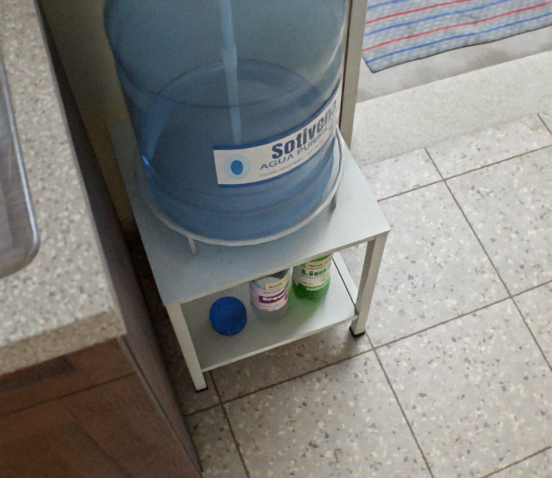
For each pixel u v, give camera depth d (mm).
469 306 1402
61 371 555
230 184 858
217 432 1283
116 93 1123
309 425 1288
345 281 1316
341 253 1462
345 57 1258
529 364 1340
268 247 1014
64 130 490
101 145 1214
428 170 1562
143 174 1077
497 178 1552
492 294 1414
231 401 1312
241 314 1252
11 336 414
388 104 1650
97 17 980
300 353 1357
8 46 533
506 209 1512
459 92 1668
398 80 1692
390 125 1619
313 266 1157
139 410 682
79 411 630
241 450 1266
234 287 1311
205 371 1341
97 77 1078
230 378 1334
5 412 576
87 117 1144
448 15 1802
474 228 1489
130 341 629
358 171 1077
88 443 738
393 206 1517
